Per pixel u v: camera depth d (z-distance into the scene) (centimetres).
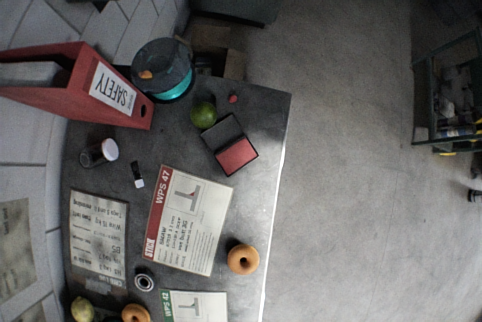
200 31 95.6
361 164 155.0
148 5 60.7
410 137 172.5
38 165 29.4
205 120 45.1
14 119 19.8
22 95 15.6
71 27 28.5
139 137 45.7
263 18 115.2
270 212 56.9
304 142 140.3
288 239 138.4
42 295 26.5
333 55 146.5
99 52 44.0
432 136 150.5
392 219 167.2
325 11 144.3
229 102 52.8
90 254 40.3
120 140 44.0
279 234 136.4
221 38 101.0
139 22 60.0
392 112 165.1
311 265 144.2
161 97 44.5
